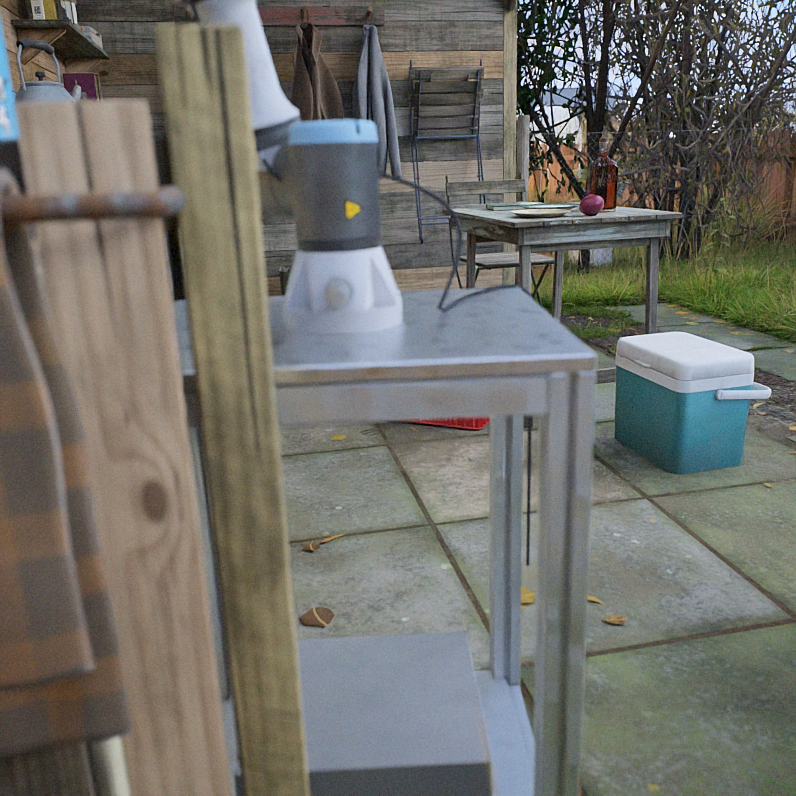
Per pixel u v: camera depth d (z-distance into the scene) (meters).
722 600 1.610
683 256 5.990
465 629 1.542
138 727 0.656
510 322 0.808
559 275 3.309
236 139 0.549
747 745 1.217
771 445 2.429
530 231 2.489
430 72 3.982
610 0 5.571
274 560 0.646
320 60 3.862
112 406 0.577
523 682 1.383
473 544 1.880
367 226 0.782
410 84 4.050
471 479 2.260
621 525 1.949
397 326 0.808
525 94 5.400
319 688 0.995
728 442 2.250
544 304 4.639
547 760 0.791
